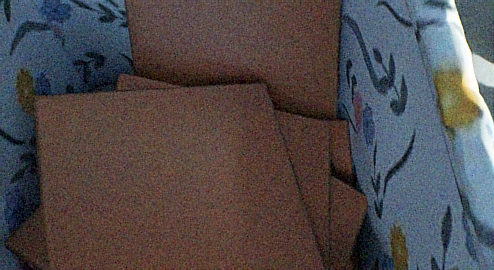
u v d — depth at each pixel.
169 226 0.268
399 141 0.257
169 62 0.348
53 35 0.364
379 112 0.283
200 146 0.298
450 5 0.206
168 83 0.323
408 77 0.239
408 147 0.246
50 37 0.362
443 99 0.195
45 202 0.256
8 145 0.285
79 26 0.366
